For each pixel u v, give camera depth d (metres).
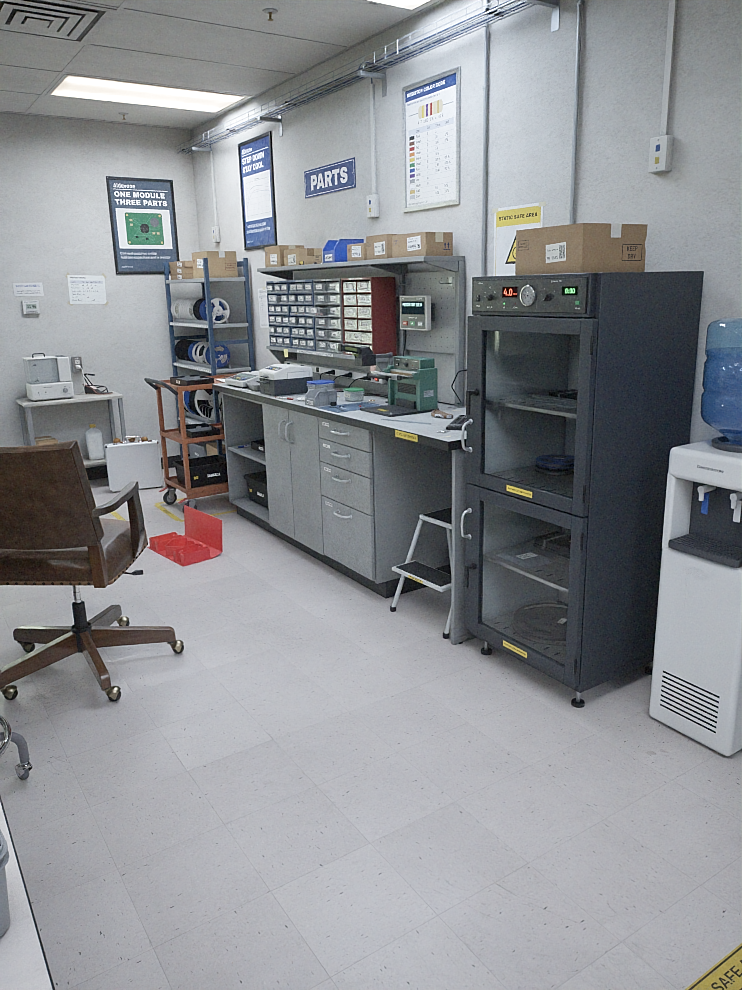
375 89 4.012
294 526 4.331
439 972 1.704
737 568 2.289
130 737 2.631
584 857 2.035
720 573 2.331
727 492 2.386
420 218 3.871
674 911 1.854
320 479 3.979
